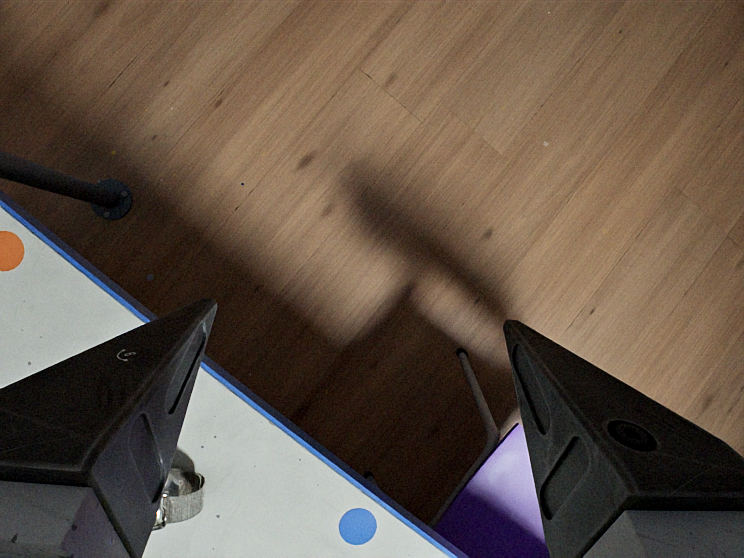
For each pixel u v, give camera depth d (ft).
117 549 0.224
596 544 0.232
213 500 1.090
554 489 0.285
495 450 2.035
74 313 1.057
